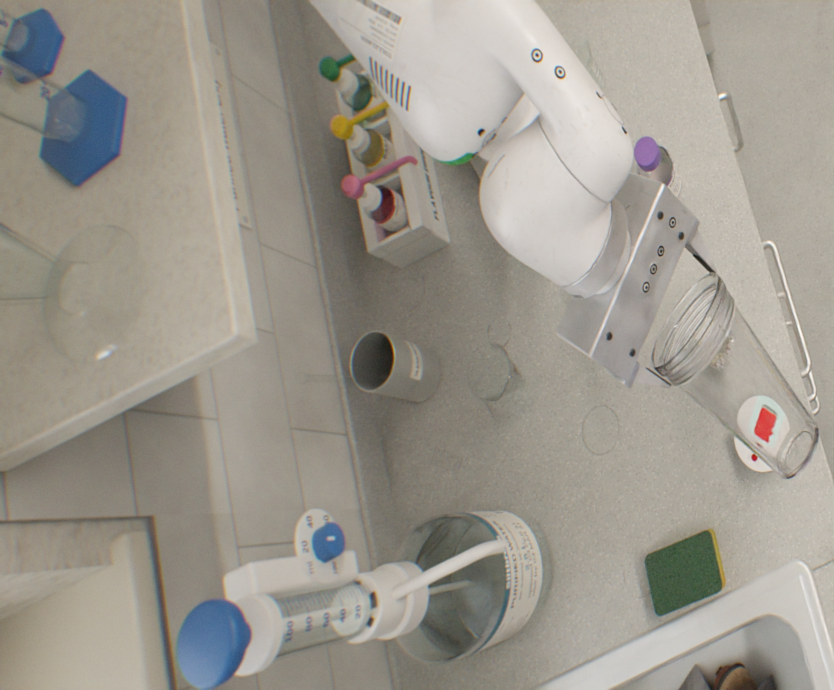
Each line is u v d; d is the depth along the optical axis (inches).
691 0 69.60
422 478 38.58
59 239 21.08
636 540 36.88
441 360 39.46
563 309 39.15
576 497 37.54
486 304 39.66
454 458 38.54
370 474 37.30
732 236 38.74
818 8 79.60
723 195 39.15
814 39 79.10
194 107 21.27
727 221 38.91
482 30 19.24
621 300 23.57
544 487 37.80
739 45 79.94
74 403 20.24
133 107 21.49
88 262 20.87
